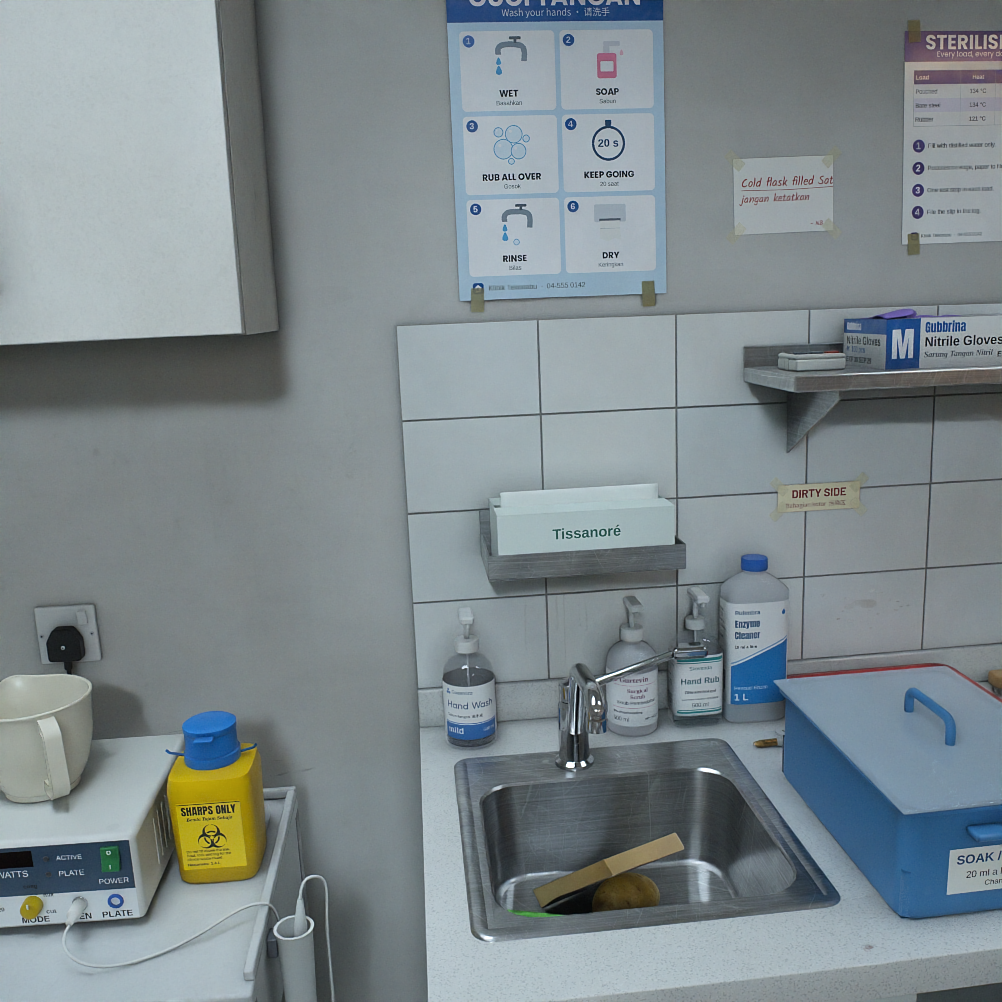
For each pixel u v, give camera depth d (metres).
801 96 1.329
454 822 1.165
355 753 1.452
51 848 1.046
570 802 1.260
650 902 1.146
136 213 1.005
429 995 0.866
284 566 1.387
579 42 1.285
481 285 1.334
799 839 1.094
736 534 1.431
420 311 1.336
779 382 1.249
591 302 1.356
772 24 1.307
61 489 1.335
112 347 1.306
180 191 1.005
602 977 0.881
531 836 1.260
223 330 1.036
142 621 1.382
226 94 1.009
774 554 1.443
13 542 1.343
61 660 1.350
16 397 1.306
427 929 0.962
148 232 1.010
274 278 1.304
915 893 0.932
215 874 1.152
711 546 1.431
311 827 1.468
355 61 1.266
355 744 1.449
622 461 1.394
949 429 1.433
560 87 1.294
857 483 1.433
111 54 0.973
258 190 1.198
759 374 1.320
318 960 1.513
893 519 1.452
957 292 1.404
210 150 1.000
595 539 1.277
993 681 1.454
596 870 1.083
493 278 1.334
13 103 0.972
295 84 1.264
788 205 1.355
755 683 1.391
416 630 1.413
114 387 1.316
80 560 1.357
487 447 1.371
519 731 1.411
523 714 1.446
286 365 1.333
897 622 1.485
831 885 0.998
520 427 1.370
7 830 1.067
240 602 1.391
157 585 1.374
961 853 0.926
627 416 1.382
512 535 1.265
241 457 1.351
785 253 1.369
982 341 1.246
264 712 1.426
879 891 0.978
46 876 1.050
